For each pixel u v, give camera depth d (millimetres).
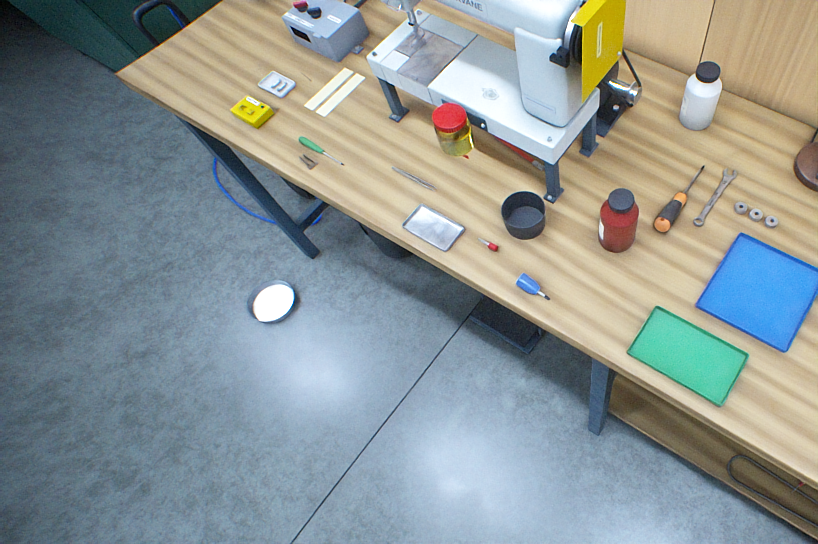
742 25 1140
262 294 2122
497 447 1857
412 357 2000
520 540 1738
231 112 1287
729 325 1048
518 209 1170
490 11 885
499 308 2012
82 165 2403
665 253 1118
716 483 1791
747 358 1006
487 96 1078
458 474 1825
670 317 1056
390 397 1941
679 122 1257
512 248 1133
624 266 1108
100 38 2208
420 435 1882
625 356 1028
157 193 2339
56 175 2380
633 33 1312
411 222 1163
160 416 1937
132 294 2141
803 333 1038
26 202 2323
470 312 2068
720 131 1242
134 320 2095
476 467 1833
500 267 1115
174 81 1354
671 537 1729
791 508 1568
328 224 2249
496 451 1852
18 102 2530
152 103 2548
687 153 1220
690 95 1168
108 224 2278
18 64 2614
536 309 1074
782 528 1732
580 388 1933
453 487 1809
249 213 2273
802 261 1085
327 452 1868
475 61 1118
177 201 2319
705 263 1105
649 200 1172
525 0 839
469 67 1112
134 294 2141
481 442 1866
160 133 2475
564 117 1006
